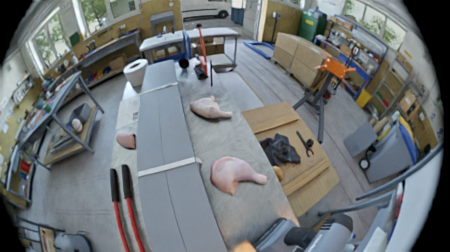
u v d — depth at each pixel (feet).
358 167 3.581
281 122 3.285
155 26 7.101
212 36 4.804
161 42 3.252
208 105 1.645
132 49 7.764
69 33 3.202
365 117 5.579
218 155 1.360
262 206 1.050
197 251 0.615
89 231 2.140
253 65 7.806
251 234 0.901
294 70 6.532
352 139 3.846
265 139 2.886
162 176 0.921
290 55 6.323
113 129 4.767
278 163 2.625
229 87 5.613
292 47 5.886
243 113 3.530
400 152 1.300
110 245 2.109
